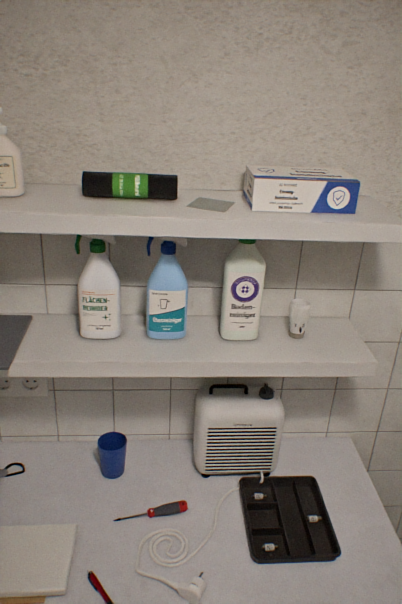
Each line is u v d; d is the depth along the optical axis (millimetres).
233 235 1020
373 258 1312
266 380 1447
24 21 1024
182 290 1167
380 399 1511
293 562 1164
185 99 1111
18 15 1019
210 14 1046
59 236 1218
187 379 1422
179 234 1010
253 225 1015
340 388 1481
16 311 1291
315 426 1534
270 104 1131
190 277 1292
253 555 1146
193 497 1320
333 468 1439
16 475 1351
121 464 1348
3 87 1072
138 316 1311
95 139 1131
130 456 1436
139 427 1479
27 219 972
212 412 1284
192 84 1100
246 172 1132
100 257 1128
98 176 1059
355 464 1458
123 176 1064
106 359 1129
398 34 1092
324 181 1050
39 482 1335
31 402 1411
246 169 1132
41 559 1114
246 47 1078
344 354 1205
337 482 1394
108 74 1078
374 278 1337
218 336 1245
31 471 1366
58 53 1053
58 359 1118
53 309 1297
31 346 1158
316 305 1357
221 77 1099
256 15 1054
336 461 1465
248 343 1224
